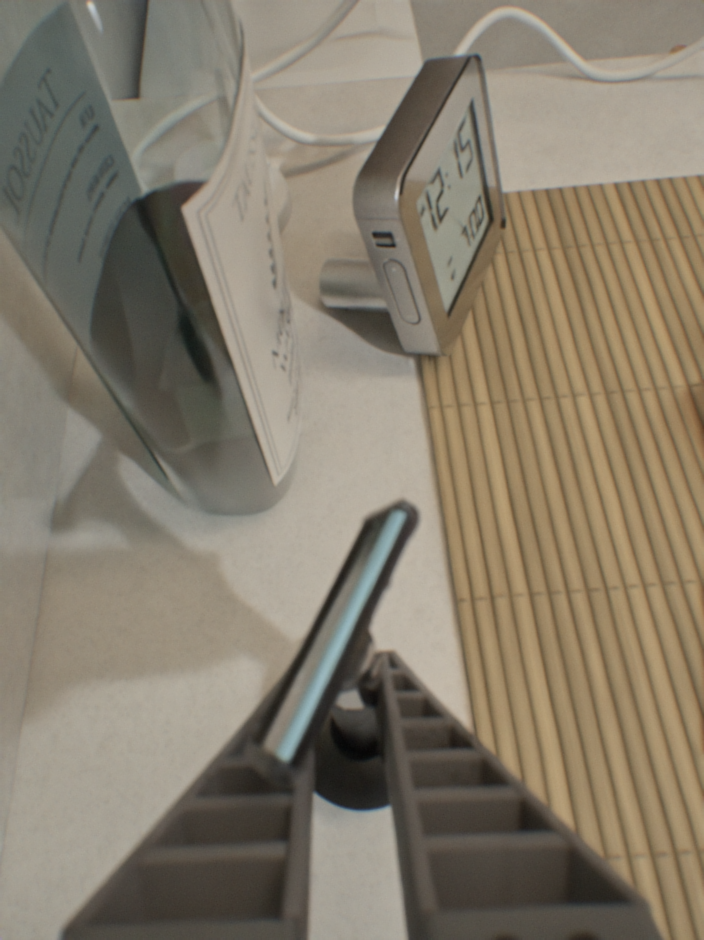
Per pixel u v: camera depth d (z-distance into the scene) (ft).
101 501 0.856
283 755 0.268
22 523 0.764
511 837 0.289
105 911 0.260
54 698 0.747
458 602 0.765
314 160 1.135
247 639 0.768
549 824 0.298
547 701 0.713
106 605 0.793
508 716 0.708
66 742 0.725
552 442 0.856
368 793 0.640
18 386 0.782
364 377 0.928
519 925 0.244
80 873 0.669
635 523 0.801
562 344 0.925
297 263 1.030
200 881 0.282
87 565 0.817
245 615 0.781
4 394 0.748
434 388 0.900
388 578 0.309
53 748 0.723
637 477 0.829
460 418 0.877
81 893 0.661
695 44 1.138
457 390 0.897
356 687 0.364
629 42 3.262
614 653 0.733
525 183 1.090
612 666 0.727
